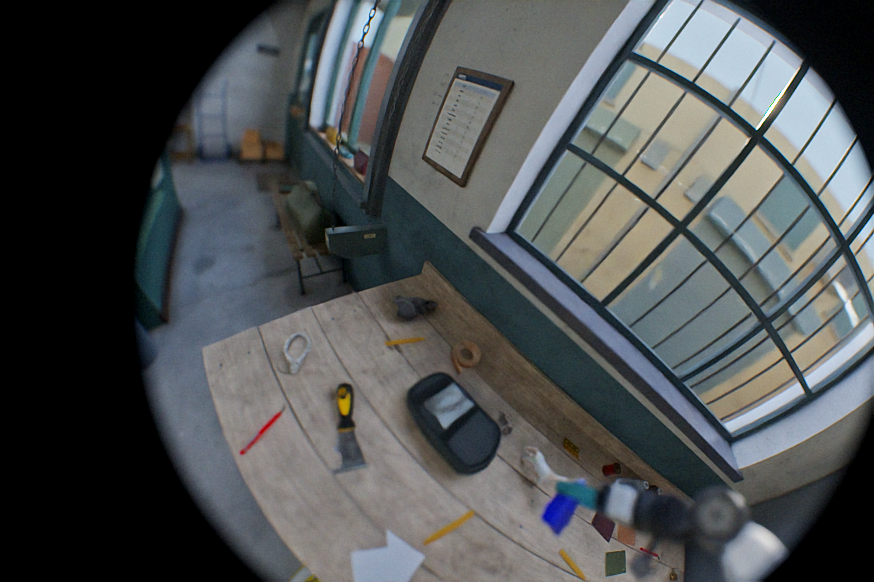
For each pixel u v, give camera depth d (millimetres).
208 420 360
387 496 268
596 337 491
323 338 408
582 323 498
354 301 532
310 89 927
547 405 646
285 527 131
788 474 266
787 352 328
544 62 333
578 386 606
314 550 133
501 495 371
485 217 570
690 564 338
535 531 330
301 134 1303
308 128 1161
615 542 354
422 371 510
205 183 871
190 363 402
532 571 253
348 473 260
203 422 336
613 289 578
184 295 492
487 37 353
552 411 637
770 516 253
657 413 492
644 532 158
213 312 613
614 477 534
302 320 399
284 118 1662
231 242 894
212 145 993
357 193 882
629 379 478
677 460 496
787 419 329
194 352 441
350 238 727
